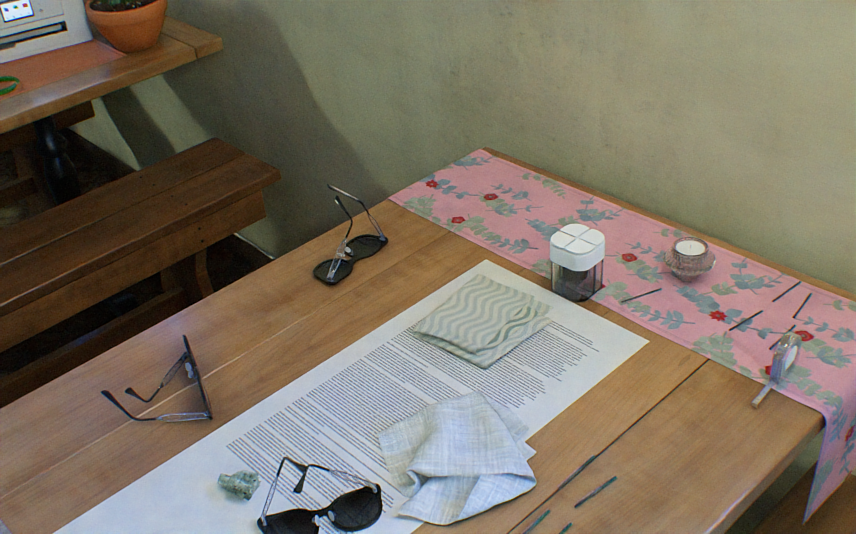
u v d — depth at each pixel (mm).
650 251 1421
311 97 2188
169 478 1122
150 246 2159
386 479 1096
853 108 1245
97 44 2278
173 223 2174
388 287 1398
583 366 1227
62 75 2139
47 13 2216
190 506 1085
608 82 1527
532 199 1564
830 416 1134
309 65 2136
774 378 1170
